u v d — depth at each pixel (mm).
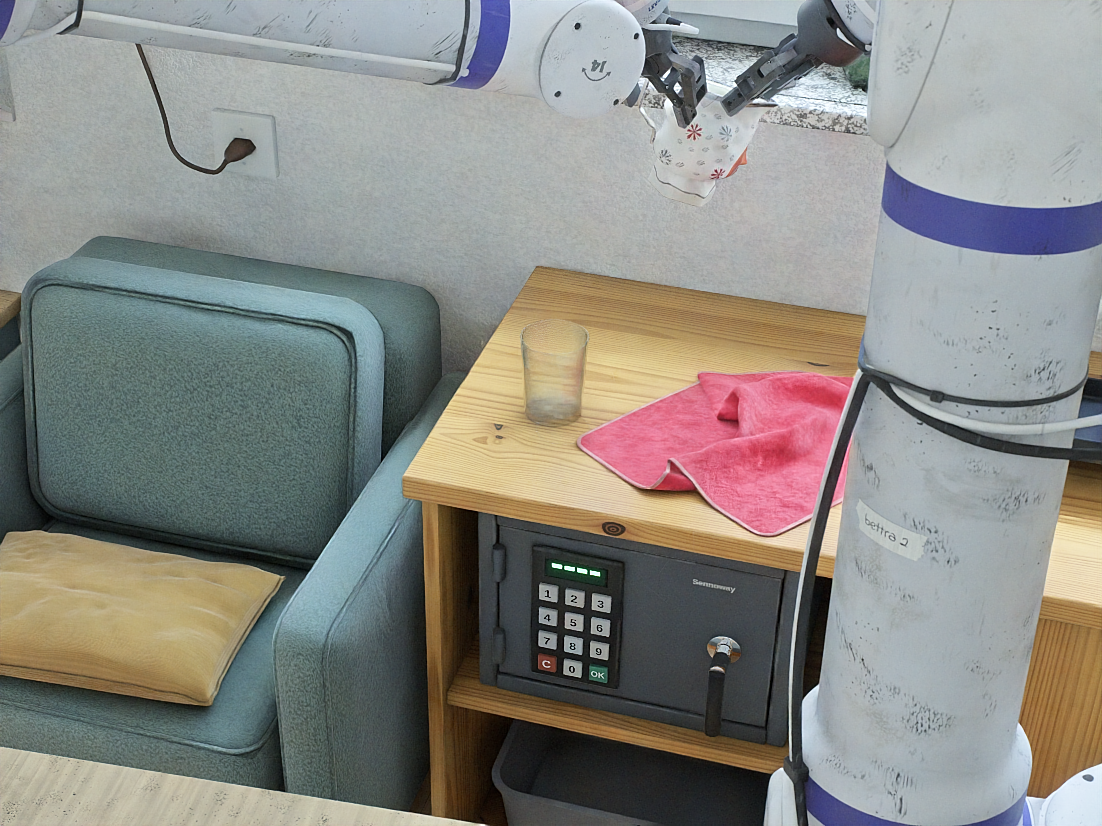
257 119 2138
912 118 903
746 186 2013
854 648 1072
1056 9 864
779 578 1797
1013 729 1099
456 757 2083
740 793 2284
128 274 2053
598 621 1880
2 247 2377
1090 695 1692
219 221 2251
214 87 2145
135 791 1543
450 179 2120
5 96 2221
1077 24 863
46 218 2329
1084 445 1727
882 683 1063
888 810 1082
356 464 2034
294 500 2047
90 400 2063
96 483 2103
